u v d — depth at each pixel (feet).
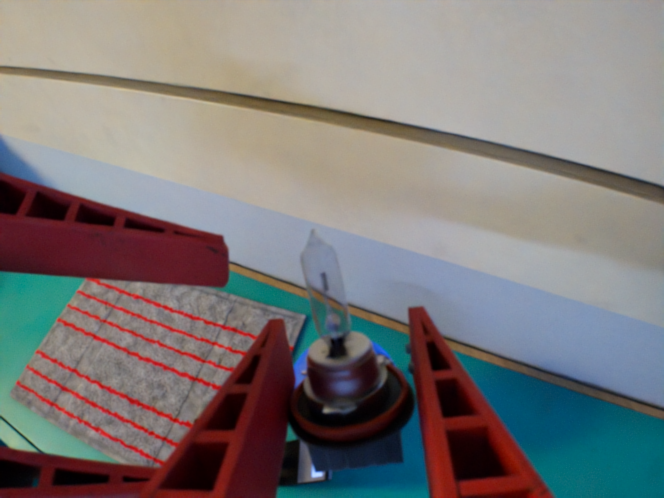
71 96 1.209
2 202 0.392
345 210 1.059
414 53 0.670
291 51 0.770
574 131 0.643
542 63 0.588
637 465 1.089
